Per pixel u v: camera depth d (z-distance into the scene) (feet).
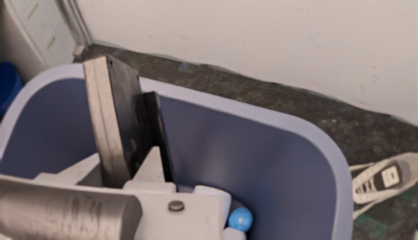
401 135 2.337
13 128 0.950
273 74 2.380
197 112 1.047
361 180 1.905
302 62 2.153
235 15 1.907
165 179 0.753
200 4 1.883
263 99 2.422
